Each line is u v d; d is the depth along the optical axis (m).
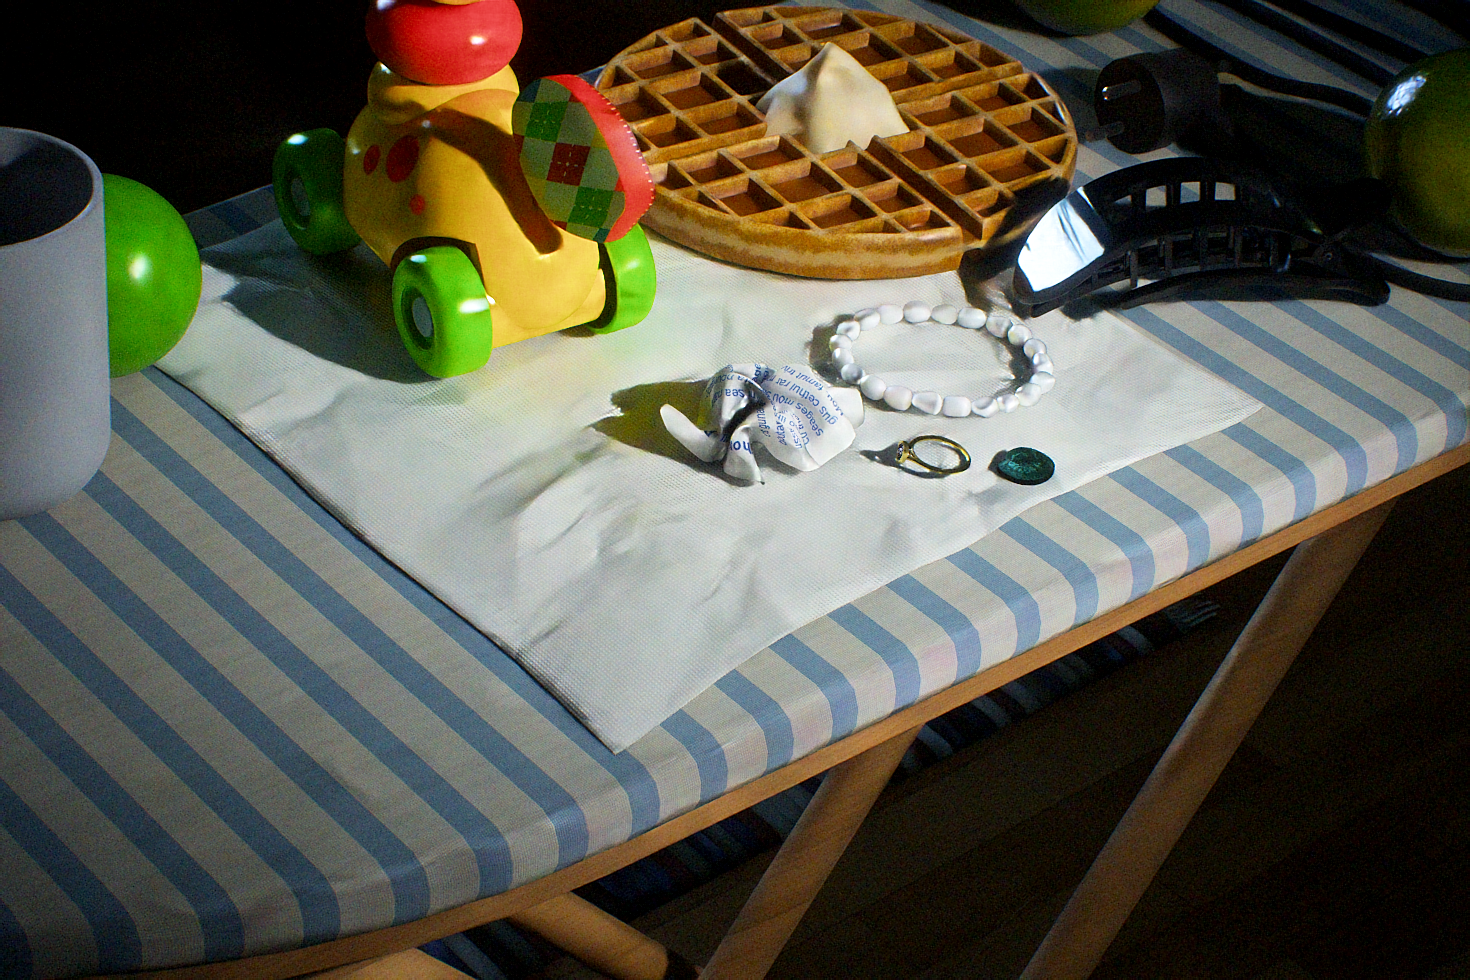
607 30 3.142
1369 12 1.316
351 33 3.016
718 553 0.995
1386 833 2.259
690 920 2.146
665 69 1.216
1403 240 1.172
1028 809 2.256
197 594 0.964
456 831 0.887
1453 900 2.207
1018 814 2.251
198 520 0.994
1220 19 1.303
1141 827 1.310
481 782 0.904
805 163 1.154
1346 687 2.387
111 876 0.864
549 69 3.072
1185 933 2.165
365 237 1.072
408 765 0.908
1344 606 2.467
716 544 0.999
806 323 1.103
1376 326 1.124
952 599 0.984
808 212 1.130
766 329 1.098
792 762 0.948
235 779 0.899
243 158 2.906
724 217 1.120
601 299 1.067
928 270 1.126
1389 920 2.187
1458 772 2.317
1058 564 1.002
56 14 3.101
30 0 3.120
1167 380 1.087
